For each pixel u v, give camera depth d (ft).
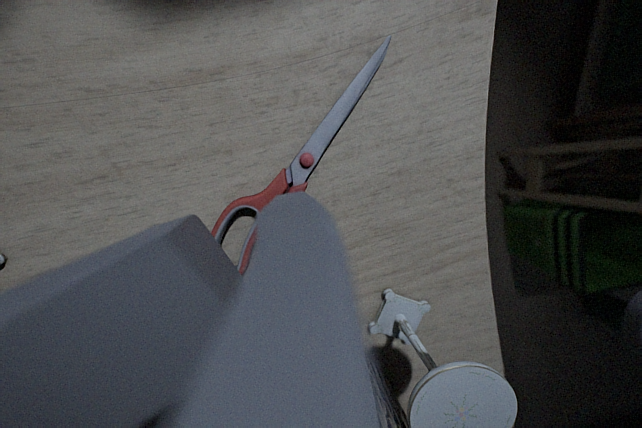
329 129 0.411
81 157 0.399
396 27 0.405
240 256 0.452
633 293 3.788
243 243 0.481
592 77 3.143
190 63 0.378
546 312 4.733
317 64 0.401
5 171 0.394
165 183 0.425
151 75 0.377
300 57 0.395
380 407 0.456
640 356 5.272
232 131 0.413
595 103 3.249
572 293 4.656
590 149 2.704
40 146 0.389
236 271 0.331
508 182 3.812
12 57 0.358
